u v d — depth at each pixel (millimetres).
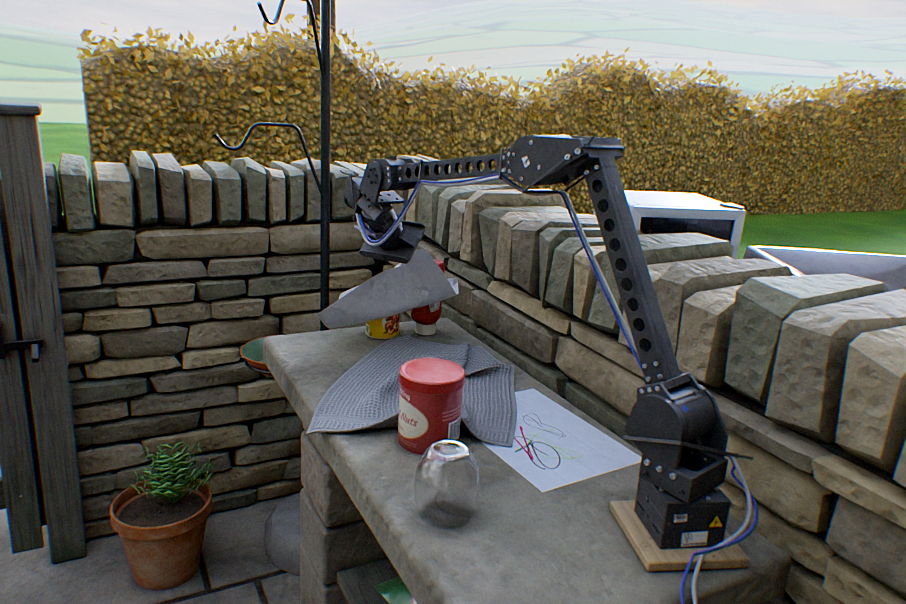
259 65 5272
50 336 1782
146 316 1941
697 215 2846
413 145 6005
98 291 1870
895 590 844
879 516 852
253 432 2209
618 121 6858
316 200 2085
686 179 7500
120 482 2053
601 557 885
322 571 1509
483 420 1215
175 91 5055
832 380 892
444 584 820
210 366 2087
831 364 884
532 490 1020
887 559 839
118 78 4895
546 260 1418
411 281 1493
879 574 850
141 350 1967
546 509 977
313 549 1556
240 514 2219
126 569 1956
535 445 1148
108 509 2060
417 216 1958
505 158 1046
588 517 965
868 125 8599
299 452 2298
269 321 2114
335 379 1349
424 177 1202
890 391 822
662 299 1133
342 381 1328
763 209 8289
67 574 1927
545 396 1331
